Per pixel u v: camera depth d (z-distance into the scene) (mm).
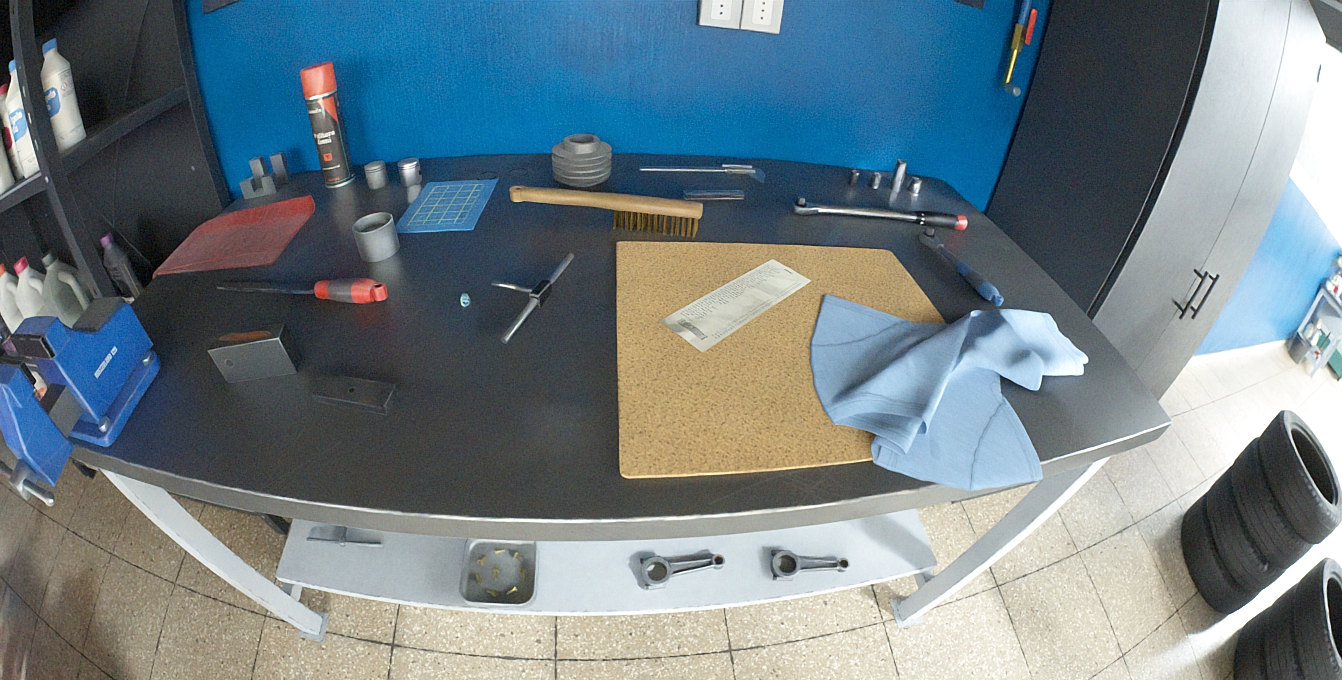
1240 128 443
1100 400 455
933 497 382
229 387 380
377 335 466
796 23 781
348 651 804
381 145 847
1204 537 881
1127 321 759
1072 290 792
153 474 286
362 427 373
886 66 838
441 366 441
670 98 865
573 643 927
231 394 374
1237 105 413
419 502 327
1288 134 424
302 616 768
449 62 766
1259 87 374
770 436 402
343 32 683
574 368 455
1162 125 512
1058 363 479
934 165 991
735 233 682
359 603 906
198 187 785
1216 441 1373
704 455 383
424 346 460
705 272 590
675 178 824
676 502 352
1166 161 521
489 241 625
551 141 898
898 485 369
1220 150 481
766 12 729
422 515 320
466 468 357
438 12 701
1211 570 794
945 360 456
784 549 912
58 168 310
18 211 568
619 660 906
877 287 596
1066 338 548
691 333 498
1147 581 933
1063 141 773
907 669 878
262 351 380
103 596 595
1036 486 633
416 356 448
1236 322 1687
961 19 764
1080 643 839
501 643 904
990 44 796
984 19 760
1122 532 1099
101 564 665
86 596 554
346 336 460
